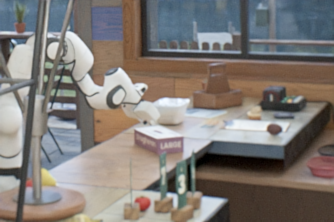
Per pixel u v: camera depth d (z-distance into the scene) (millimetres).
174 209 2894
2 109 3543
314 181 3994
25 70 3574
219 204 3082
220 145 4122
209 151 4145
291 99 4916
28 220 2909
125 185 3348
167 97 5542
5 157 3570
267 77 5272
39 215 2906
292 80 5212
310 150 4607
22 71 3571
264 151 4038
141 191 3261
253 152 4059
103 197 3190
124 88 3824
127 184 3362
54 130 9791
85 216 2880
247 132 4289
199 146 3996
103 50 5706
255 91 5307
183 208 2903
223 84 5050
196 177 4192
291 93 5219
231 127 4391
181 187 2909
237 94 5014
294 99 4917
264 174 4125
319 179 4028
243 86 5336
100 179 3444
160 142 3850
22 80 2682
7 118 3499
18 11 9967
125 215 2914
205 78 5450
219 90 5028
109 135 5722
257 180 4071
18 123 3514
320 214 3963
